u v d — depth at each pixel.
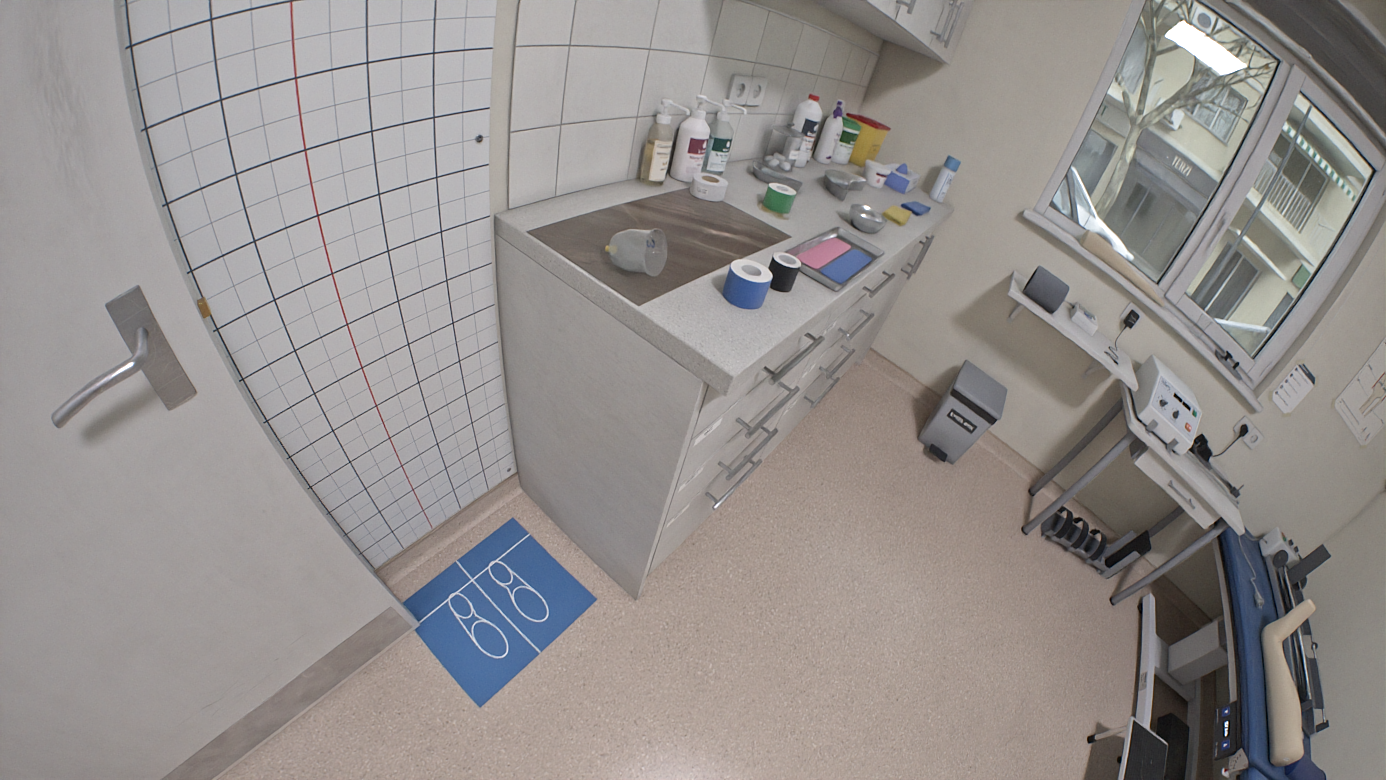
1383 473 0.542
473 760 0.824
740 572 1.354
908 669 1.208
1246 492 1.142
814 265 0.846
